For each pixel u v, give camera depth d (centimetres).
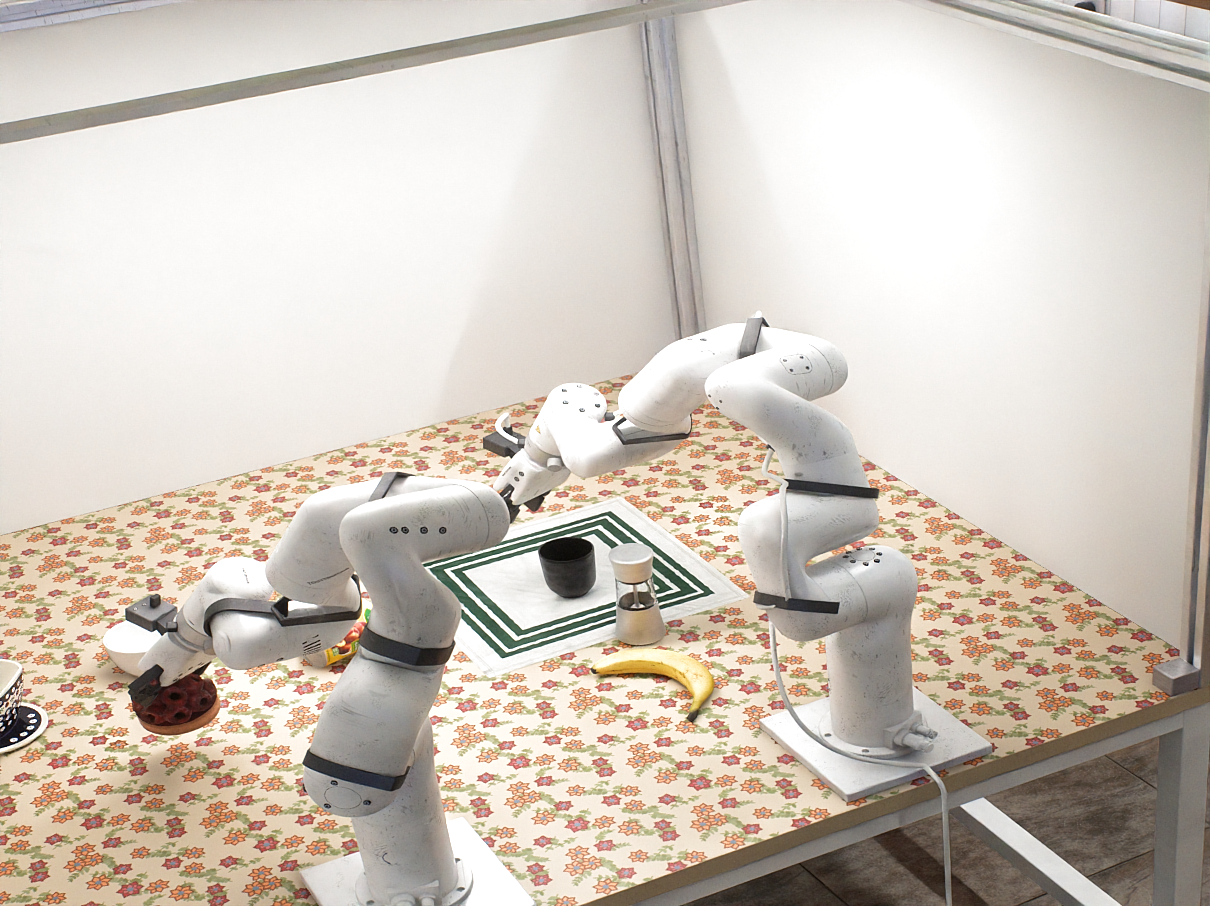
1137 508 259.4
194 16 290.0
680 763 249.8
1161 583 261.3
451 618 202.4
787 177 305.9
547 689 266.9
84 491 320.8
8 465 313.0
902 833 350.6
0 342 302.4
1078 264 250.3
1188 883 277.8
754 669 267.3
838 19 276.8
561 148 325.9
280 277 316.3
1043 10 233.0
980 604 277.4
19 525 319.0
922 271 282.5
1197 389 232.7
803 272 313.0
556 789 247.0
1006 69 248.0
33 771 259.7
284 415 329.2
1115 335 249.3
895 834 350.5
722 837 236.2
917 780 243.0
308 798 249.5
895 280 289.8
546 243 333.7
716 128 319.9
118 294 306.4
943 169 268.3
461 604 288.2
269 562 217.2
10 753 263.8
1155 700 254.1
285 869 237.4
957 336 281.1
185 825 246.7
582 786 247.2
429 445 335.4
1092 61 233.3
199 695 250.0
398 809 217.3
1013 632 270.5
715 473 318.3
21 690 266.1
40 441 313.2
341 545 200.6
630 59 323.1
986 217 263.8
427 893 224.1
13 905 235.8
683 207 337.5
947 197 270.0
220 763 257.8
